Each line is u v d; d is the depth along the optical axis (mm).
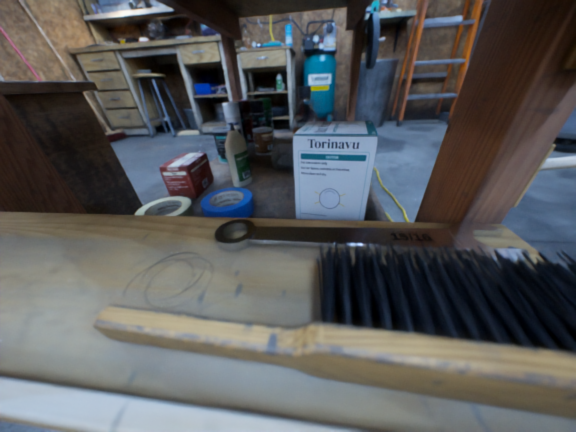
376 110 2245
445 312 94
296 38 2320
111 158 548
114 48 2053
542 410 85
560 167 207
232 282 160
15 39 1759
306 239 188
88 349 122
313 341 86
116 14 2182
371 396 98
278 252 186
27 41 1832
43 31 1936
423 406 94
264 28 2304
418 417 91
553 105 150
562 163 205
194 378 108
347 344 83
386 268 127
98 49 2074
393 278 111
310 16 2206
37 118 414
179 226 229
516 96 156
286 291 150
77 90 448
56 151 446
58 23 2045
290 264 173
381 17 1979
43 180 324
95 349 122
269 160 803
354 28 927
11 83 363
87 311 144
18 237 226
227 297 148
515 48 158
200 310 141
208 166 615
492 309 105
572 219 746
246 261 178
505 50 166
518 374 73
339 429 81
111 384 107
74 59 2185
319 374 99
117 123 2492
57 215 264
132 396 94
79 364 116
